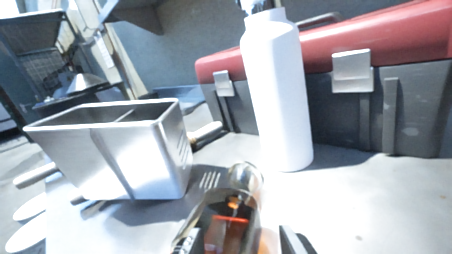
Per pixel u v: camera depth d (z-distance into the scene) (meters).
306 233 0.193
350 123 0.277
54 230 0.298
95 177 0.272
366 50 0.223
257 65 0.236
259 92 0.252
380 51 0.220
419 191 0.203
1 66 3.177
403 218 0.183
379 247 0.166
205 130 0.438
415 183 0.213
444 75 0.197
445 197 0.192
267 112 0.257
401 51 0.209
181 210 0.267
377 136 0.262
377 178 0.231
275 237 0.197
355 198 0.214
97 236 0.263
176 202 0.285
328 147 0.311
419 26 0.195
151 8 0.982
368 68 0.229
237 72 0.370
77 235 0.275
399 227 0.177
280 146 0.268
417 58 0.203
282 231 0.111
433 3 0.188
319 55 0.264
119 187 0.283
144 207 0.293
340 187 0.233
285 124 0.253
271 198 0.246
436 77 0.201
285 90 0.237
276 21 0.222
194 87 0.911
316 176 0.260
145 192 0.287
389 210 0.193
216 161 0.361
